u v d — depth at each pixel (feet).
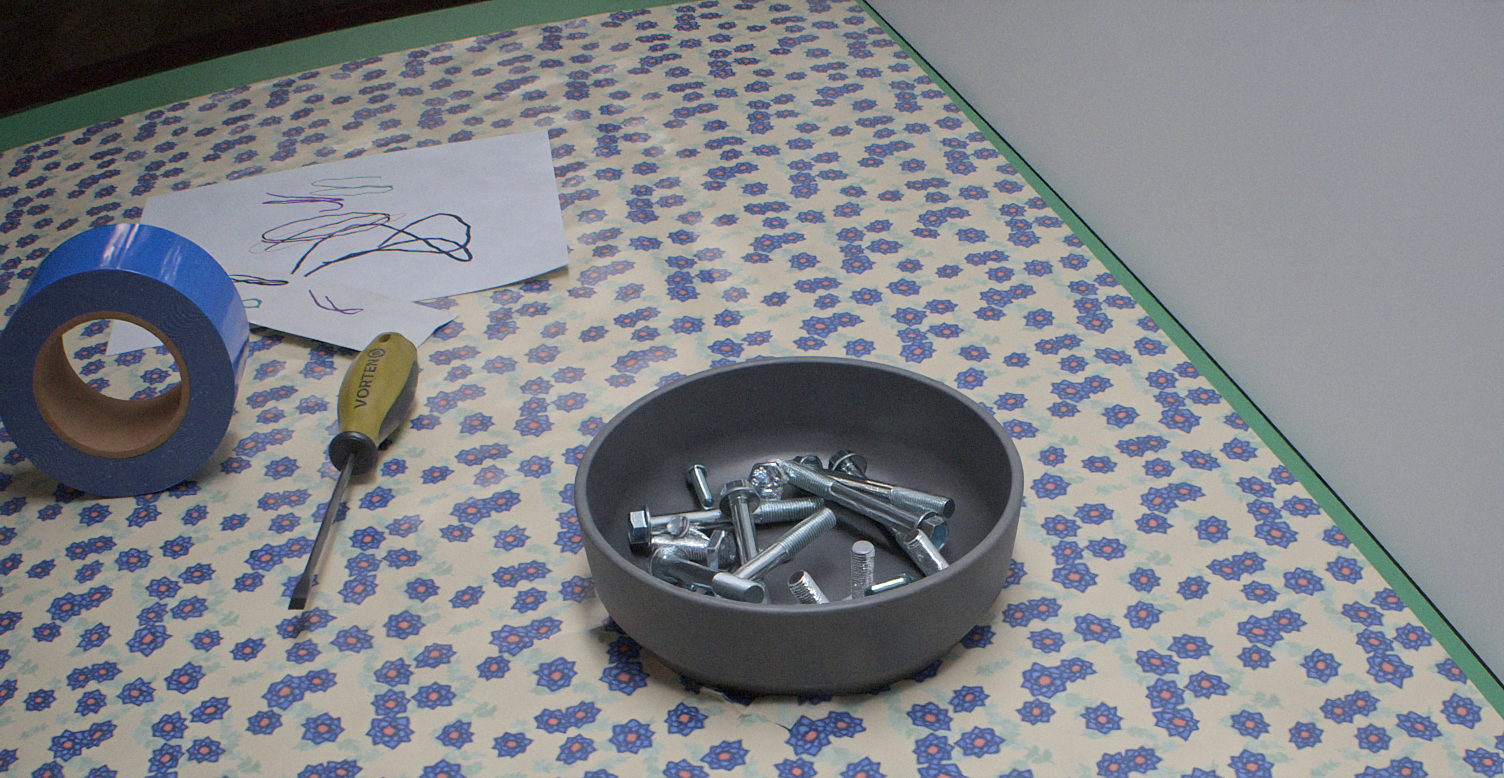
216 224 3.626
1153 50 3.175
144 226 2.738
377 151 3.872
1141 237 3.416
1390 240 2.636
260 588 2.724
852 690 2.555
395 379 2.976
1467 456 2.590
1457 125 2.399
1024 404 3.131
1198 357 3.270
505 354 3.223
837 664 2.480
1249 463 3.024
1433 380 2.625
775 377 2.861
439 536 2.825
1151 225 3.364
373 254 3.500
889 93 4.091
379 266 3.464
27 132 4.099
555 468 2.964
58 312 2.647
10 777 2.399
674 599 2.427
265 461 2.974
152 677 2.567
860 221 3.611
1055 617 2.716
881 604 2.425
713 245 3.525
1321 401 2.945
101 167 3.888
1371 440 2.829
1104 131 3.449
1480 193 2.394
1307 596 2.771
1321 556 2.846
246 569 2.758
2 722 2.484
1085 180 3.585
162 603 2.693
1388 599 2.773
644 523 2.715
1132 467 3.004
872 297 3.386
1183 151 3.172
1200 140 3.103
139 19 11.062
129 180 3.822
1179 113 3.148
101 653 2.603
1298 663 2.657
